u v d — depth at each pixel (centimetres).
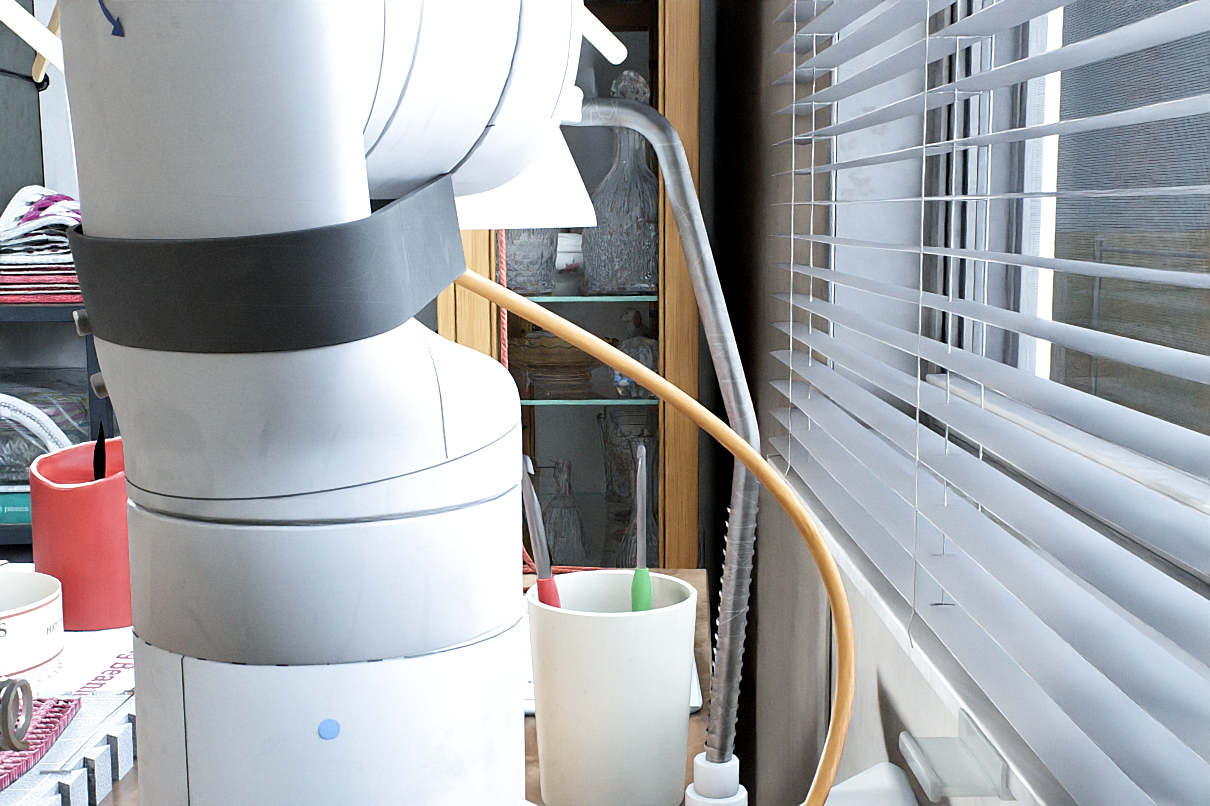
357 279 28.6
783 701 129.6
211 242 28.6
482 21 31.0
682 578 93.1
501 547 32.9
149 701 32.1
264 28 27.8
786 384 103.7
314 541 30.0
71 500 81.1
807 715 116.1
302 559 30.0
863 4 79.7
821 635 106.2
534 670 56.8
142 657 32.3
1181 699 37.0
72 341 224.5
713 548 194.5
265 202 28.5
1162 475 61.7
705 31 200.1
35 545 82.8
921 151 65.9
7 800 54.0
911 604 61.8
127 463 32.2
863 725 93.4
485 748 32.7
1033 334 45.4
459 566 31.6
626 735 55.0
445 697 31.6
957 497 63.0
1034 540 45.4
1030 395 47.0
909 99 62.5
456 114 31.8
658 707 55.3
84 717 62.8
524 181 46.0
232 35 28.1
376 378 29.3
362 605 30.4
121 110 30.2
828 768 37.7
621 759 55.1
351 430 29.6
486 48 31.3
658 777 55.9
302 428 29.4
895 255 102.5
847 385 85.0
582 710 55.0
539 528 56.0
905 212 102.1
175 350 30.1
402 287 29.8
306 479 29.8
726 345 48.7
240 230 28.8
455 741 31.9
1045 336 44.5
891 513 69.7
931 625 58.7
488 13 31.1
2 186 198.3
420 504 30.7
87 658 77.1
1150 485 61.3
